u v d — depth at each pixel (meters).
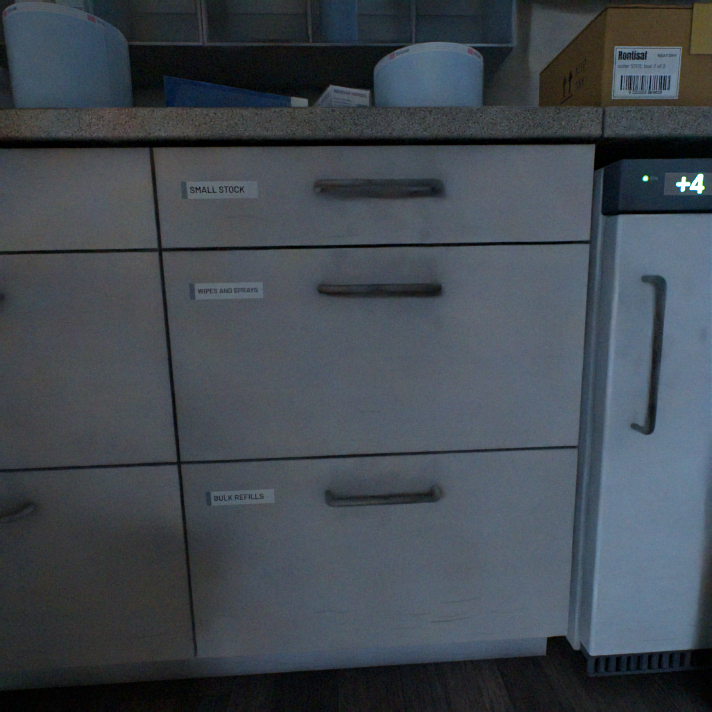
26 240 0.584
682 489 0.685
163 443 0.636
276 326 0.618
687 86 0.641
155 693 0.748
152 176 0.582
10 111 0.546
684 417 0.666
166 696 0.742
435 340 0.633
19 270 0.589
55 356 0.609
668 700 0.716
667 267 0.629
